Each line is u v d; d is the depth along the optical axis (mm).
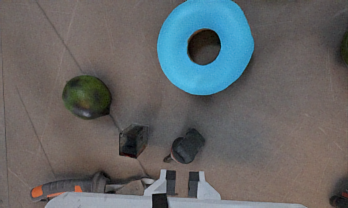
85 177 352
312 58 240
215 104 276
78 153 344
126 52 289
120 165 331
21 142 367
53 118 340
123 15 279
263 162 279
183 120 291
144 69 288
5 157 382
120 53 291
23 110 351
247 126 273
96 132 328
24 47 324
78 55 306
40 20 308
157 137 306
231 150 285
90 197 182
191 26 232
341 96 242
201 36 262
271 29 243
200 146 282
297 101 254
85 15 290
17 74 338
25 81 337
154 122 302
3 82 347
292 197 280
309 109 252
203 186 210
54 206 172
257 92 262
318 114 251
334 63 237
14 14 315
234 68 227
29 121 353
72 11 293
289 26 239
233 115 274
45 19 305
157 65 283
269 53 249
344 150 253
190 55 270
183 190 315
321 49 236
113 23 284
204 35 261
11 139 371
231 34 222
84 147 339
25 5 308
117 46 290
